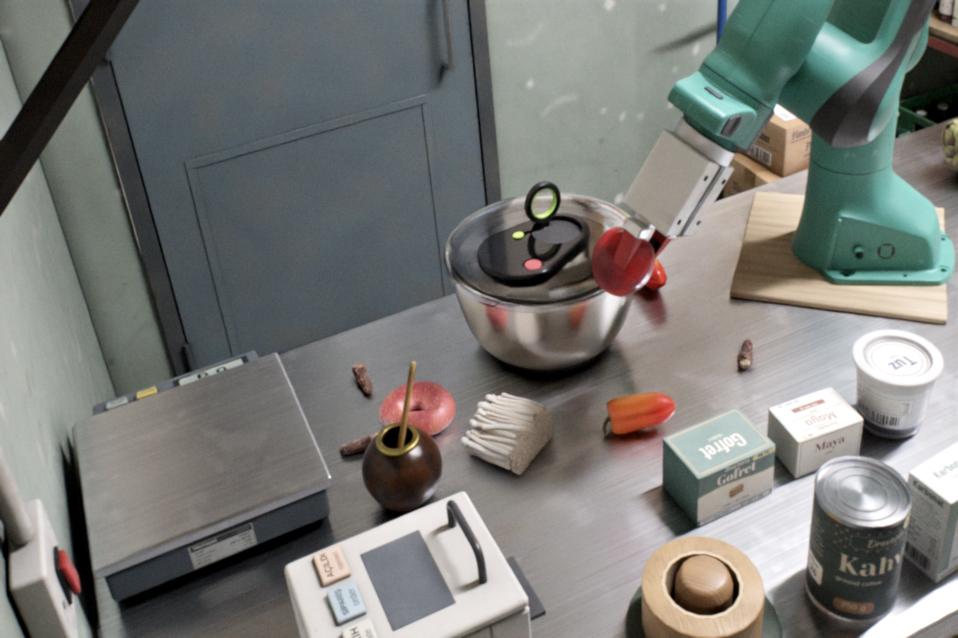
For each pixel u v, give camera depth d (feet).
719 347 4.391
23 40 6.944
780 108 8.694
